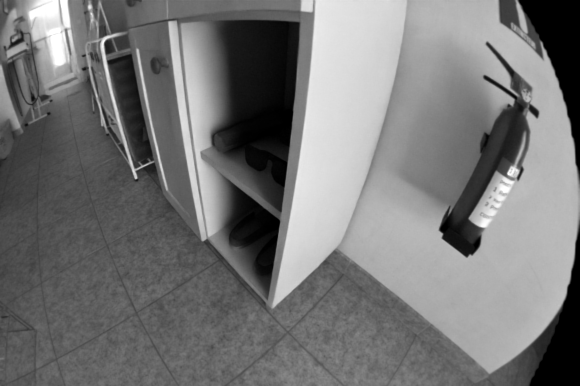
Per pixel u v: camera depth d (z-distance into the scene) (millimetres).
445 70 293
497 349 305
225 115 523
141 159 1152
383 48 290
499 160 219
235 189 682
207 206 640
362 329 607
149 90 565
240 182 443
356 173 466
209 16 283
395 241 549
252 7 202
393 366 505
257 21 435
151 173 1207
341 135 329
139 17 418
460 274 406
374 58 286
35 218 958
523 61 135
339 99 276
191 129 487
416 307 550
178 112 457
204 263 804
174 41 366
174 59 387
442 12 236
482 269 349
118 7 1408
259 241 698
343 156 372
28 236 867
